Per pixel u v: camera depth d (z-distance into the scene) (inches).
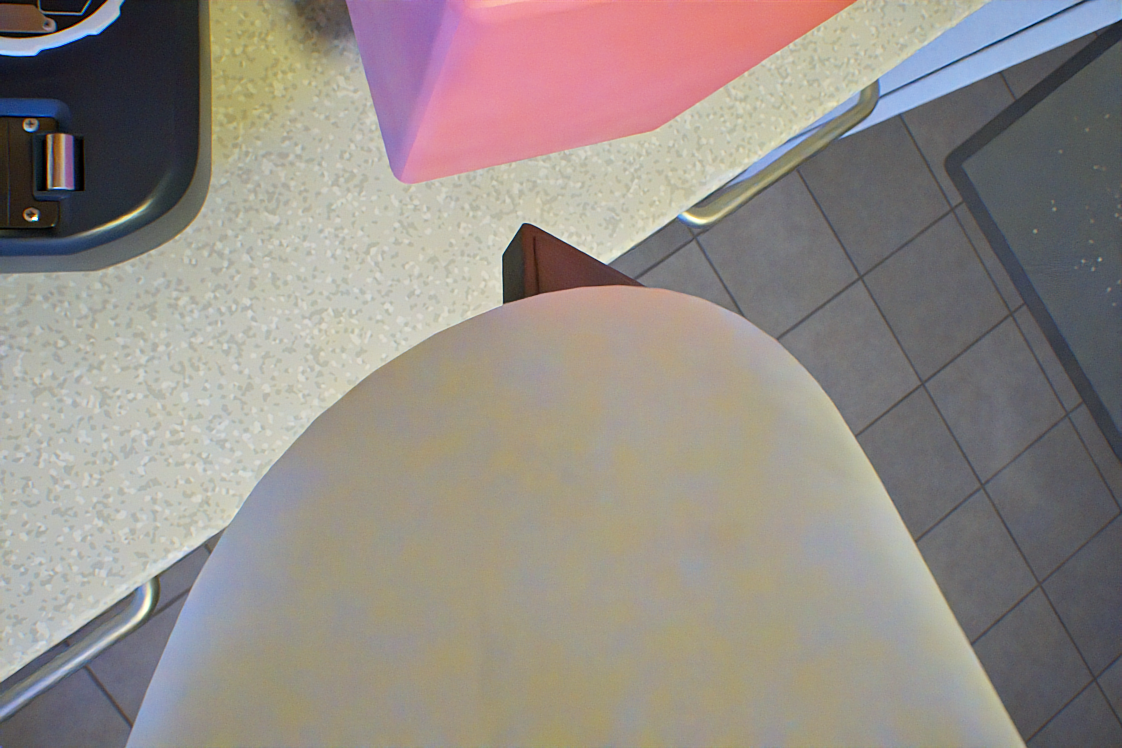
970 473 54.11
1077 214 55.48
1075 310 55.52
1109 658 56.73
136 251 9.06
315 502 2.01
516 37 4.47
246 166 10.54
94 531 10.20
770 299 50.81
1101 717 56.63
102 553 10.22
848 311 52.00
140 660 43.11
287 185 10.66
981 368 54.21
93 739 42.66
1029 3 21.00
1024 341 54.93
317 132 10.73
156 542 10.36
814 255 51.44
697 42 5.64
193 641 2.04
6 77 8.28
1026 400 55.01
